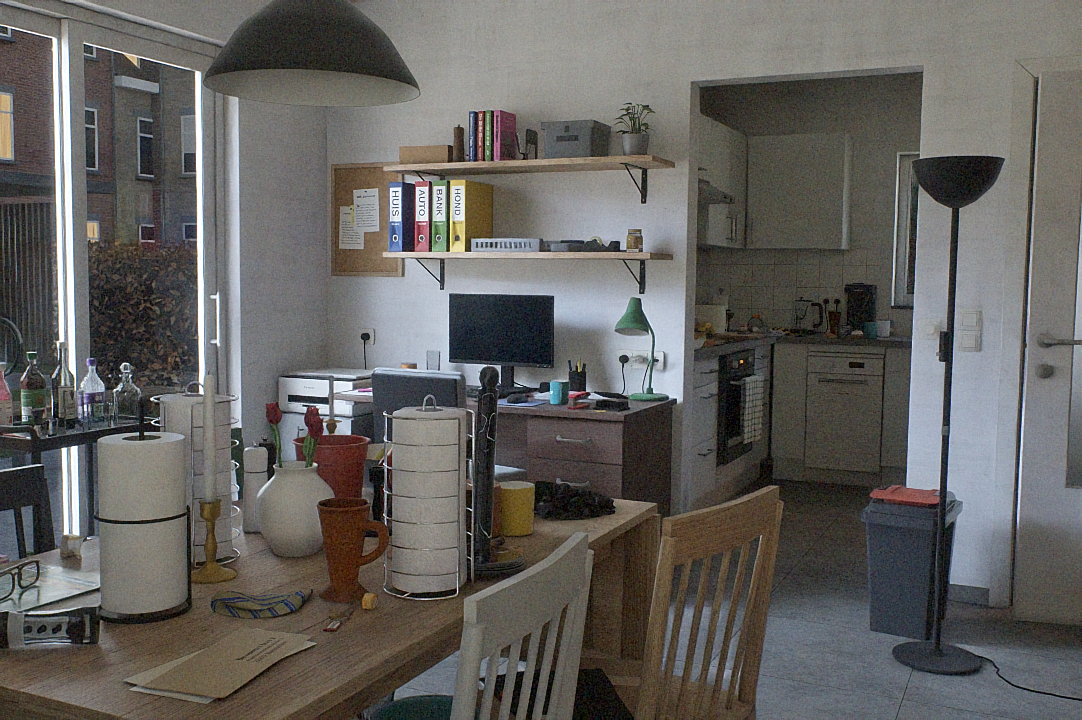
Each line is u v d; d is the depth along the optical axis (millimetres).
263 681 1328
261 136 4885
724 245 6443
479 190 4796
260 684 1318
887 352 6300
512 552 1873
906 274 6903
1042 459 3868
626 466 4094
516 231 4904
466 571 1746
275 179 4987
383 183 5183
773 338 6470
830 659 3524
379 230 5211
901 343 6224
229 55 1756
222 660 1385
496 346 4781
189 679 1318
